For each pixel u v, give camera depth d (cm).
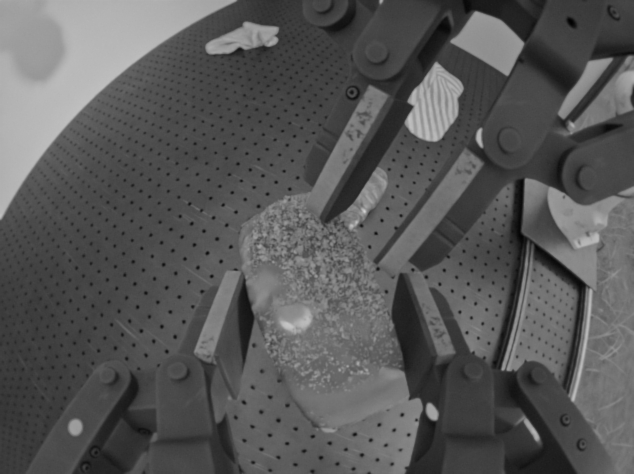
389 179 48.6
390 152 51.1
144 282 36.7
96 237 37.9
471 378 5.2
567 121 71.0
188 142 47.0
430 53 6.2
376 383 8.0
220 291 8.1
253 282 8.5
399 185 48.3
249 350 35.4
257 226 9.9
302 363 7.7
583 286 45.0
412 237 6.5
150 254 38.4
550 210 49.1
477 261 44.6
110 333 32.7
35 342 28.4
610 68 42.5
